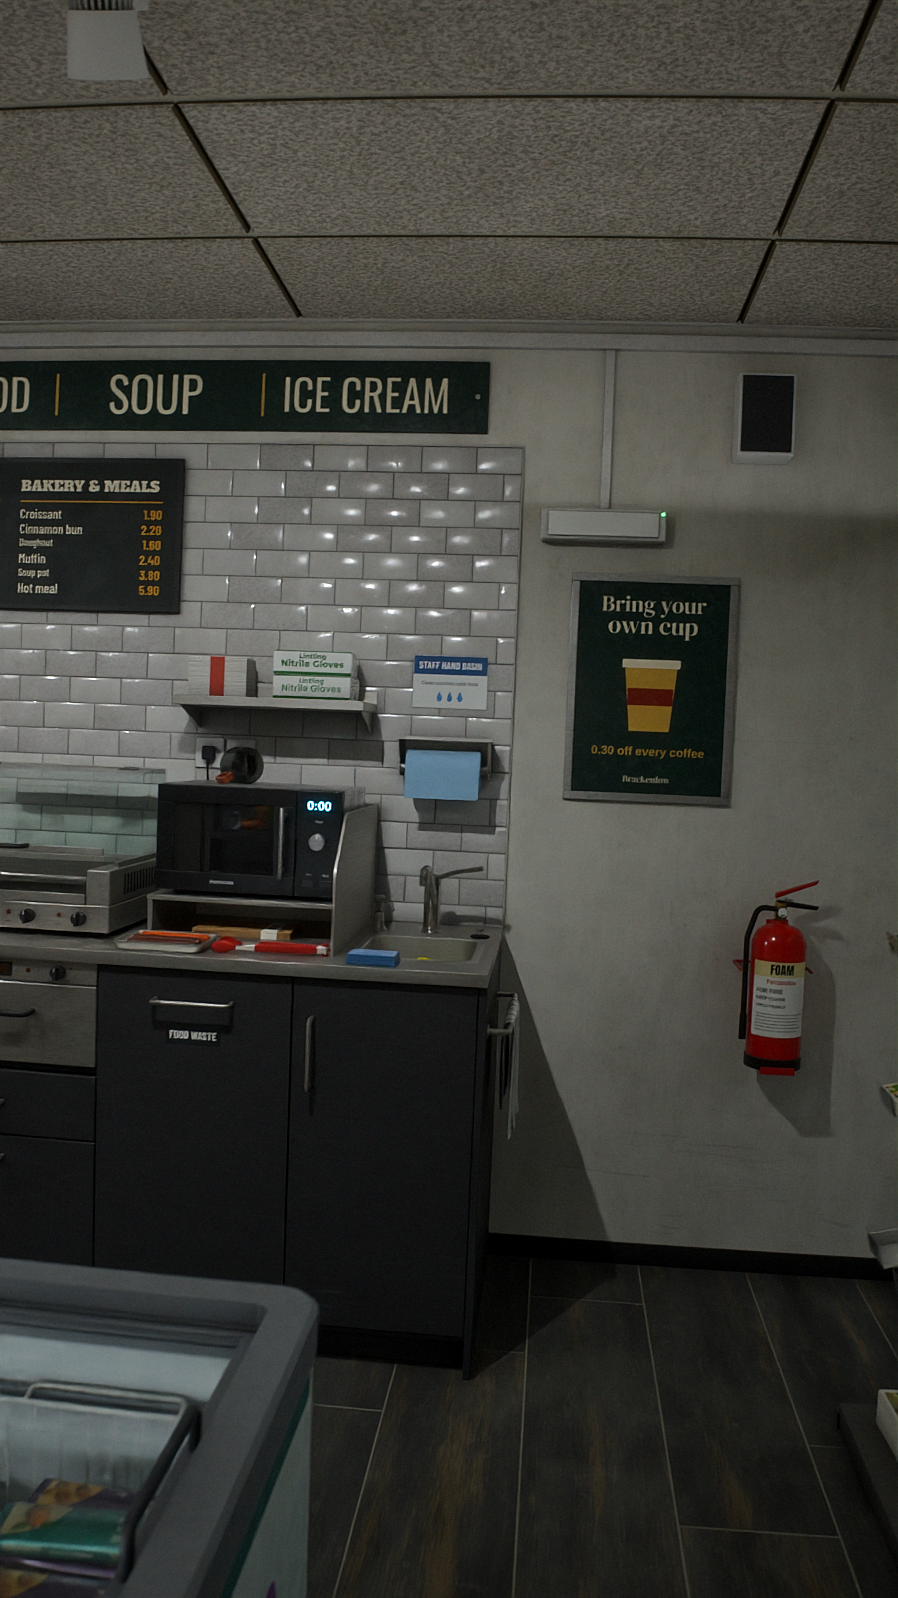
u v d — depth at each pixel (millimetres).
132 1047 2680
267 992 2645
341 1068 2636
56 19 1880
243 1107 2661
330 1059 2637
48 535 3343
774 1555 2060
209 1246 2681
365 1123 2636
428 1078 2618
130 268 2939
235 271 2941
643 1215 3287
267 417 3283
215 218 2635
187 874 2921
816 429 3162
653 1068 3269
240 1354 1174
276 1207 2662
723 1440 2427
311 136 2252
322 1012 2635
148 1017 2673
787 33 1845
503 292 3018
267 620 3312
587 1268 3254
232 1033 2656
